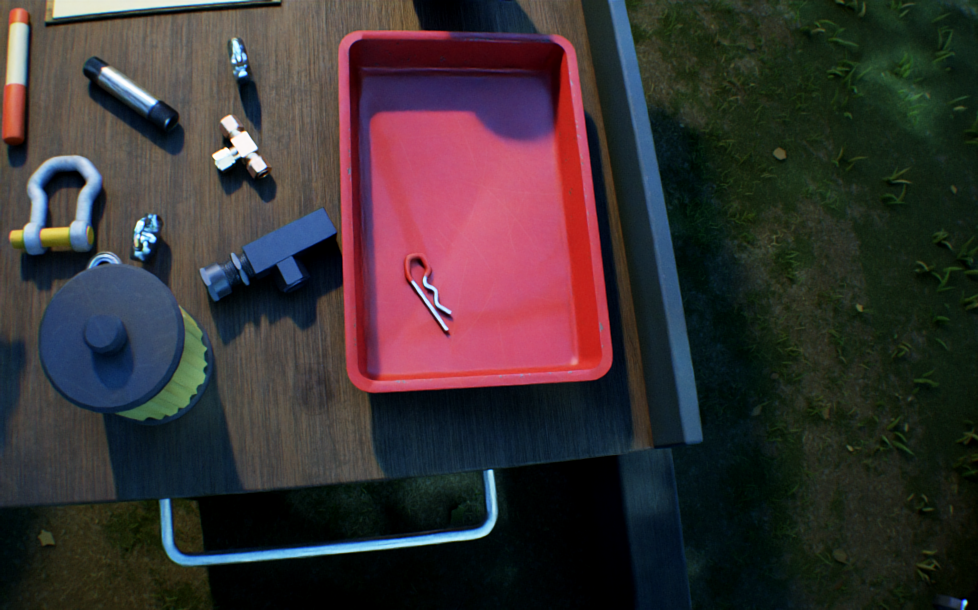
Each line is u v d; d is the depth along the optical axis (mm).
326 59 680
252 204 638
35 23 646
